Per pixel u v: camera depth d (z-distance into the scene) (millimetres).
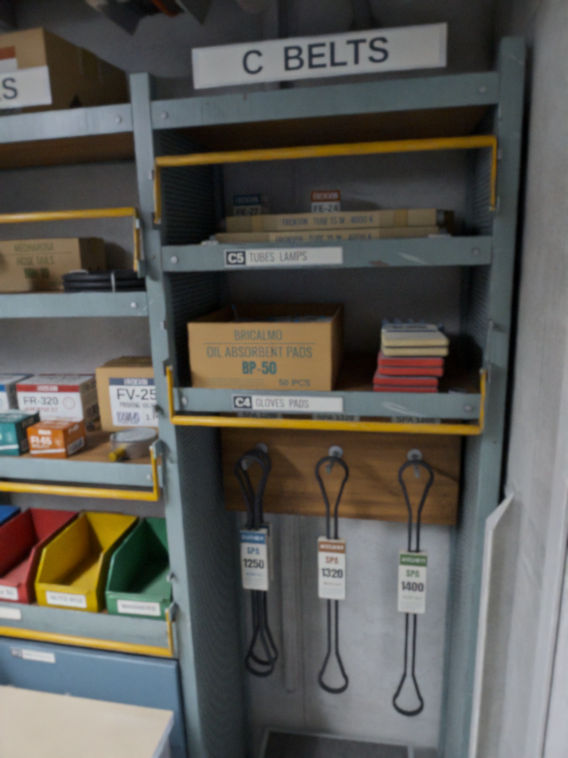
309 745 1537
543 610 701
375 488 1315
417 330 1051
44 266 1323
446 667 1506
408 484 1296
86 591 1222
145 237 995
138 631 1209
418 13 1191
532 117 831
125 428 1337
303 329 1010
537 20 801
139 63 1331
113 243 1452
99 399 1331
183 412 1160
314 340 1012
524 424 860
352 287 1357
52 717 1126
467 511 1227
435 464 1272
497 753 985
